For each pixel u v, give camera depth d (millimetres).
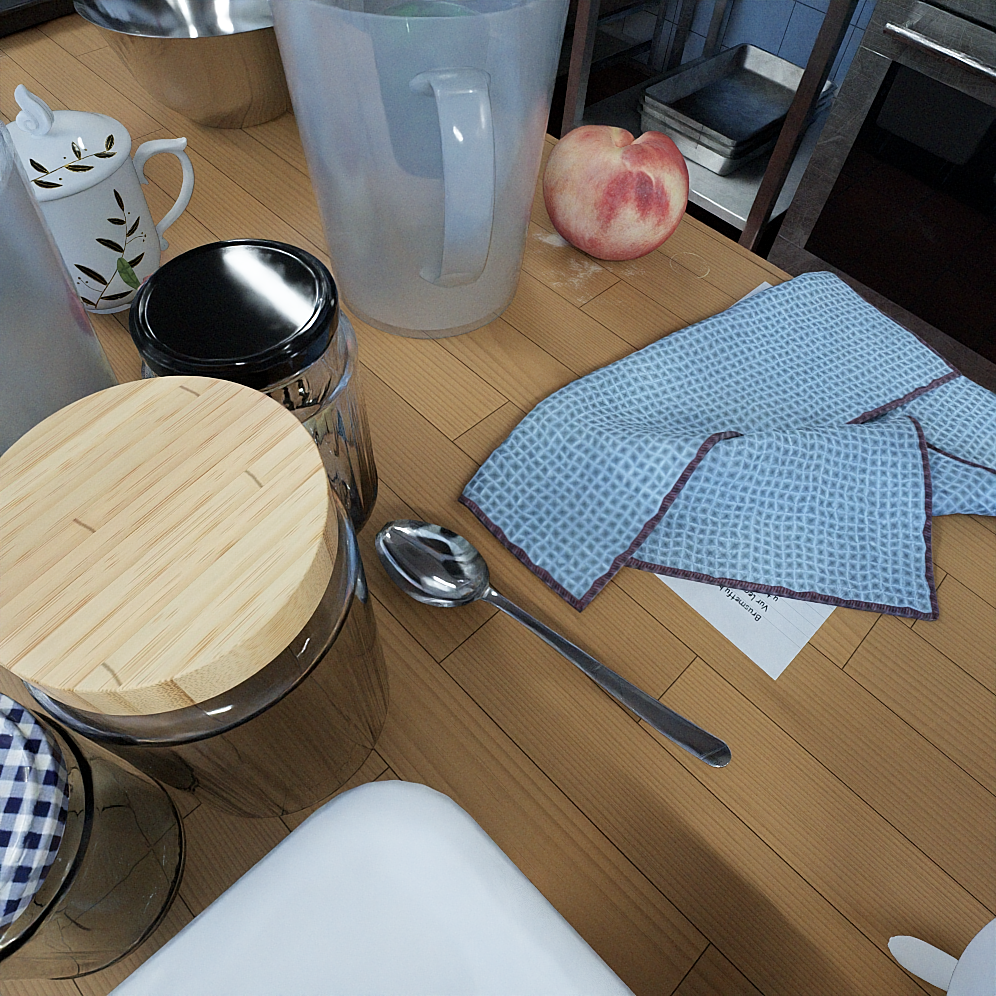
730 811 282
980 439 402
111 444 180
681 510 358
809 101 1354
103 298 395
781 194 1697
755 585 338
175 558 163
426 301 442
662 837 275
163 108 559
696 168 1737
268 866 170
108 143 350
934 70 1144
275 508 172
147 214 394
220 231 471
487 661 312
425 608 325
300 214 486
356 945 164
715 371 412
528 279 460
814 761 295
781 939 256
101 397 188
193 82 476
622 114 1868
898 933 259
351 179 513
